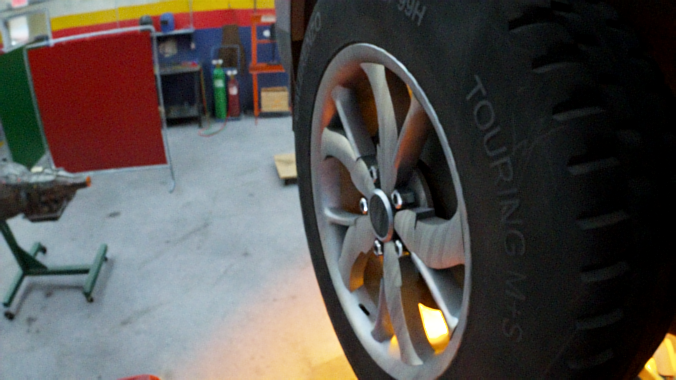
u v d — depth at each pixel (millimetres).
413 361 469
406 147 434
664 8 375
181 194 4002
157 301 2688
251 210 3819
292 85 815
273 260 3204
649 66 261
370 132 686
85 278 2786
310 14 730
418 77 339
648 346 270
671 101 258
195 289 2840
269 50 5942
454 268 477
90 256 3023
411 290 514
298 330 2589
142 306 2625
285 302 2808
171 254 3164
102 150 3787
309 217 755
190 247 3266
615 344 233
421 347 479
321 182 707
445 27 279
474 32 254
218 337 2473
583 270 212
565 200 214
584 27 242
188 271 3005
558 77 215
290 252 3307
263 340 2490
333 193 713
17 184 2101
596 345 216
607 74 227
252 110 6347
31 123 3851
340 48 494
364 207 577
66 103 3413
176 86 5843
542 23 230
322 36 528
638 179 221
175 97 5929
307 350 2447
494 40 241
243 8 5494
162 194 3980
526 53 225
